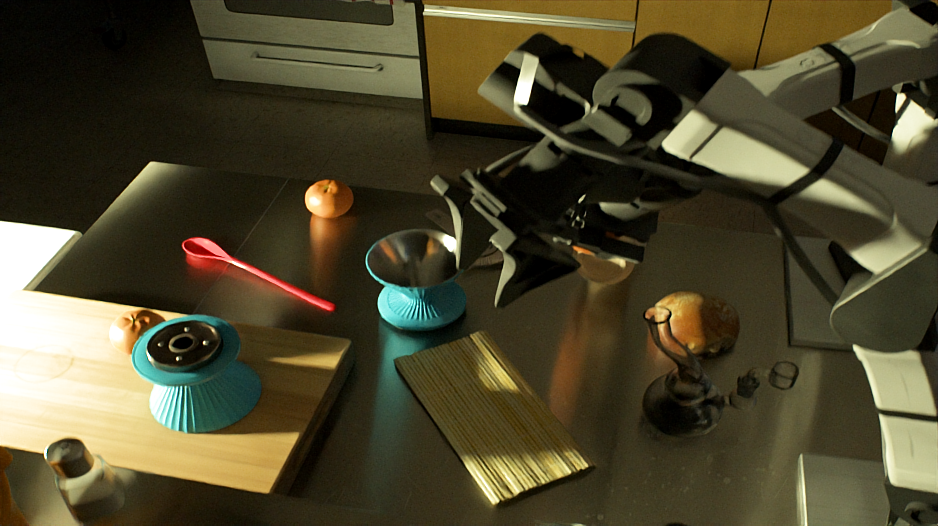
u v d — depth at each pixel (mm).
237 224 1350
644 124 675
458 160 2920
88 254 1307
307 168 2904
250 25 3021
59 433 1020
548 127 708
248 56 3125
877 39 860
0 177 2901
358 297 1230
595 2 2503
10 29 3639
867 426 1055
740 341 1157
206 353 974
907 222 637
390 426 1069
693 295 1141
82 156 2978
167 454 996
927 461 795
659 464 1022
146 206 1386
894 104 2542
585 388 1105
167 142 3028
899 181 659
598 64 722
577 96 696
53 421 1033
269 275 1249
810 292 1198
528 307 1210
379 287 1244
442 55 2741
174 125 3103
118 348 1079
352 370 1134
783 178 662
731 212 2699
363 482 1012
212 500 838
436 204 1376
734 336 1130
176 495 843
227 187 1418
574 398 1094
